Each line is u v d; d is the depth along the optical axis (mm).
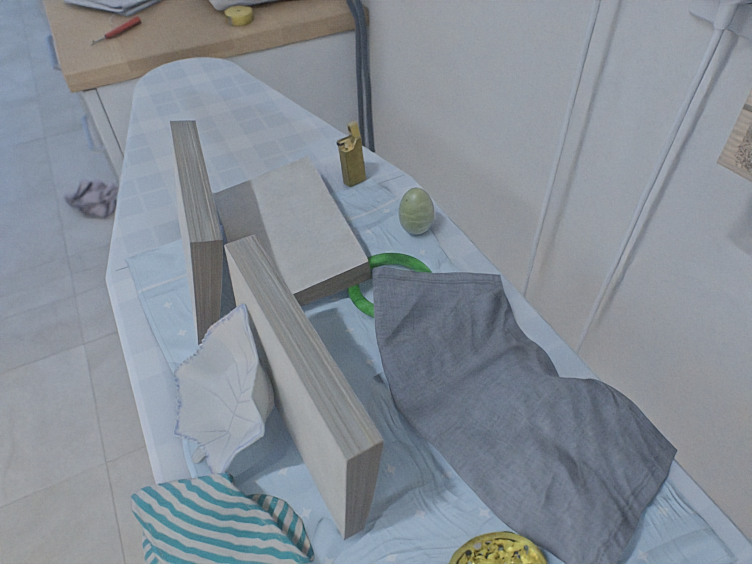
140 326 470
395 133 1008
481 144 770
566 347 450
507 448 366
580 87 571
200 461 375
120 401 1455
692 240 513
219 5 895
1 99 2540
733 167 378
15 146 2277
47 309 1675
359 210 570
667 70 476
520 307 479
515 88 664
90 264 1804
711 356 539
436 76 815
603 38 525
